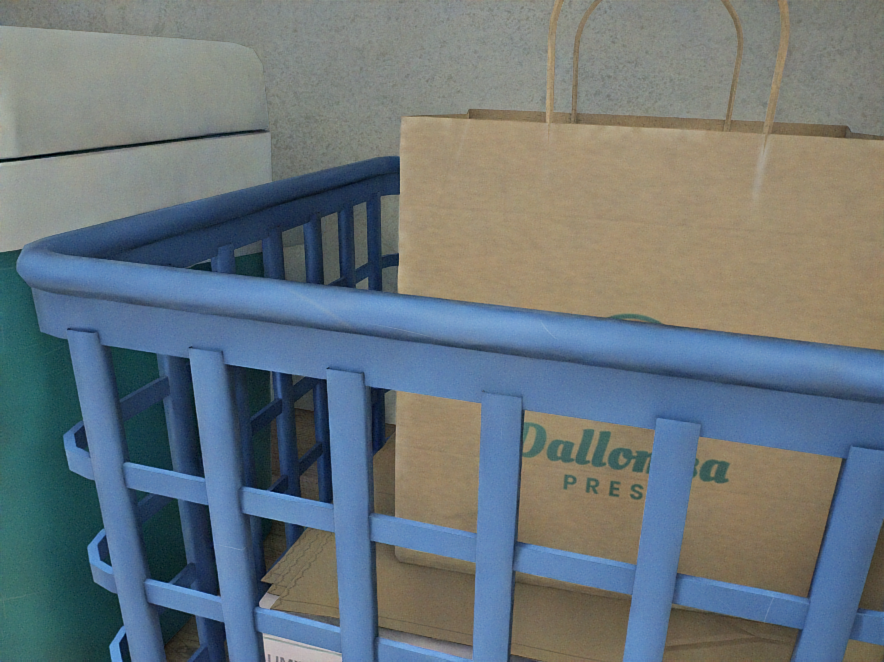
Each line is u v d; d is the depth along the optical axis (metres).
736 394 0.178
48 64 0.315
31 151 0.310
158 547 0.434
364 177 0.484
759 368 0.171
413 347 0.199
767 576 0.304
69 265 0.223
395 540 0.222
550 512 0.318
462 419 0.315
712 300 0.277
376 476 0.416
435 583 0.330
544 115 0.387
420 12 0.651
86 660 0.388
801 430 0.176
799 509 0.293
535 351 0.187
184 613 0.470
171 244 0.312
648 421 0.187
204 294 0.210
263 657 0.259
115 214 0.361
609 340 0.180
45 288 0.229
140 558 0.258
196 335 0.219
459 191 0.287
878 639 0.187
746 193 0.264
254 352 0.215
